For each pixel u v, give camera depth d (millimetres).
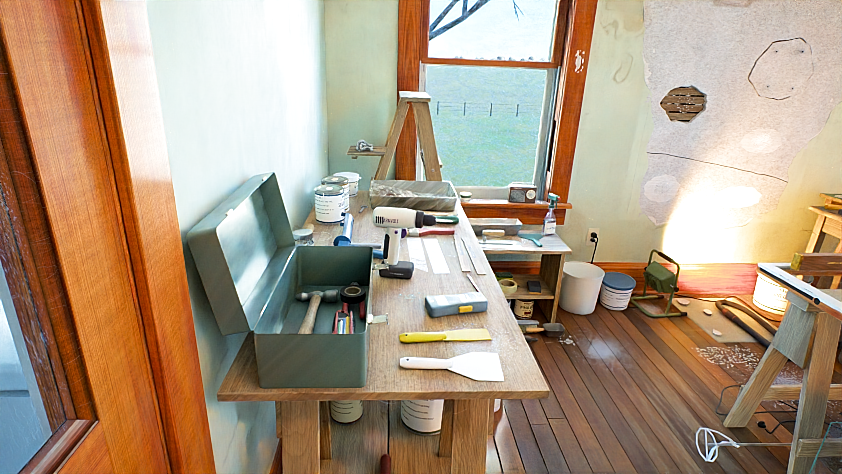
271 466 1429
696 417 2003
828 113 2764
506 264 2969
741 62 2631
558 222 2884
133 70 593
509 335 1076
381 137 2661
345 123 2622
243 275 967
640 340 2553
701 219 2955
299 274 1249
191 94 816
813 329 1545
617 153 2773
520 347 1032
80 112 523
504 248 2497
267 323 935
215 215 842
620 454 1797
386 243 1307
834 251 2927
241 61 1089
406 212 1271
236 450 1091
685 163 2819
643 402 2081
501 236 2668
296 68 1729
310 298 1168
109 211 580
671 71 2626
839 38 2615
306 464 1110
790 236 3033
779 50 2615
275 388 876
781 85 2684
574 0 2470
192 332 785
